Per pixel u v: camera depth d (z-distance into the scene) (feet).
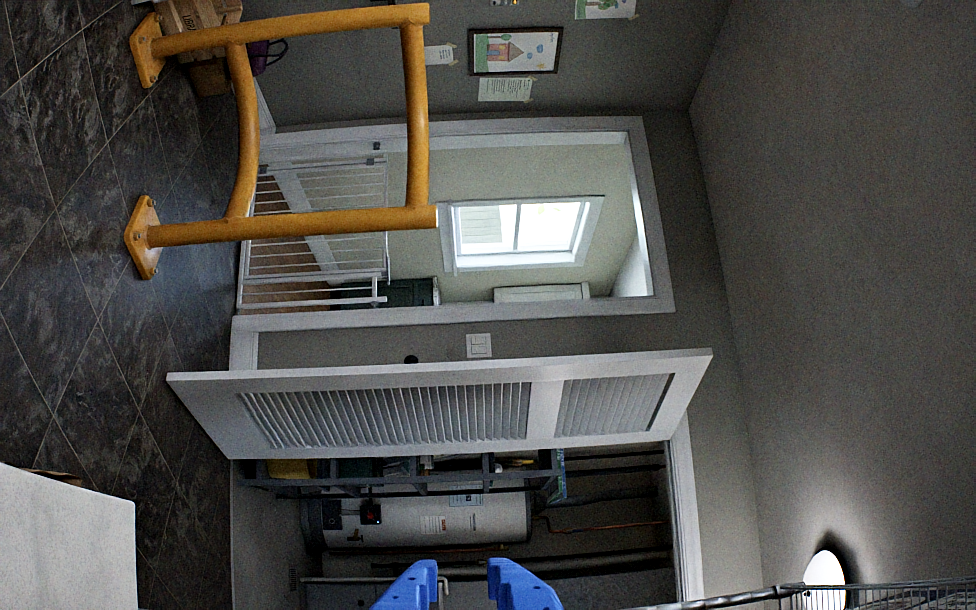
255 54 9.136
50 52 5.205
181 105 8.752
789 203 8.561
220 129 10.428
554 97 11.967
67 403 5.708
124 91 6.960
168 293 8.378
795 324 8.612
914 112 5.472
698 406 10.528
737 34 9.611
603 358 8.228
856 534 6.884
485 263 18.597
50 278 5.512
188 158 9.093
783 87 8.328
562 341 10.869
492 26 10.171
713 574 9.650
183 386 8.198
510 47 10.608
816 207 7.805
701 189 11.818
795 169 8.283
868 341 6.754
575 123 12.186
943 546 5.132
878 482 6.483
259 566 11.146
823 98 7.289
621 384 8.740
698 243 11.463
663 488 15.524
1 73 4.411
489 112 12.300
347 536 14.547
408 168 8.093
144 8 7.243
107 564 1.332
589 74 11.381
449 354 10.785
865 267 6.750
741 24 9.397
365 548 16.035
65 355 5.742
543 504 15.229
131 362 7.208
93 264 6.387
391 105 11.920
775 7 8.154
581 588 13.922
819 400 7.959
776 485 9.257
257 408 8.798
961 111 4.714
